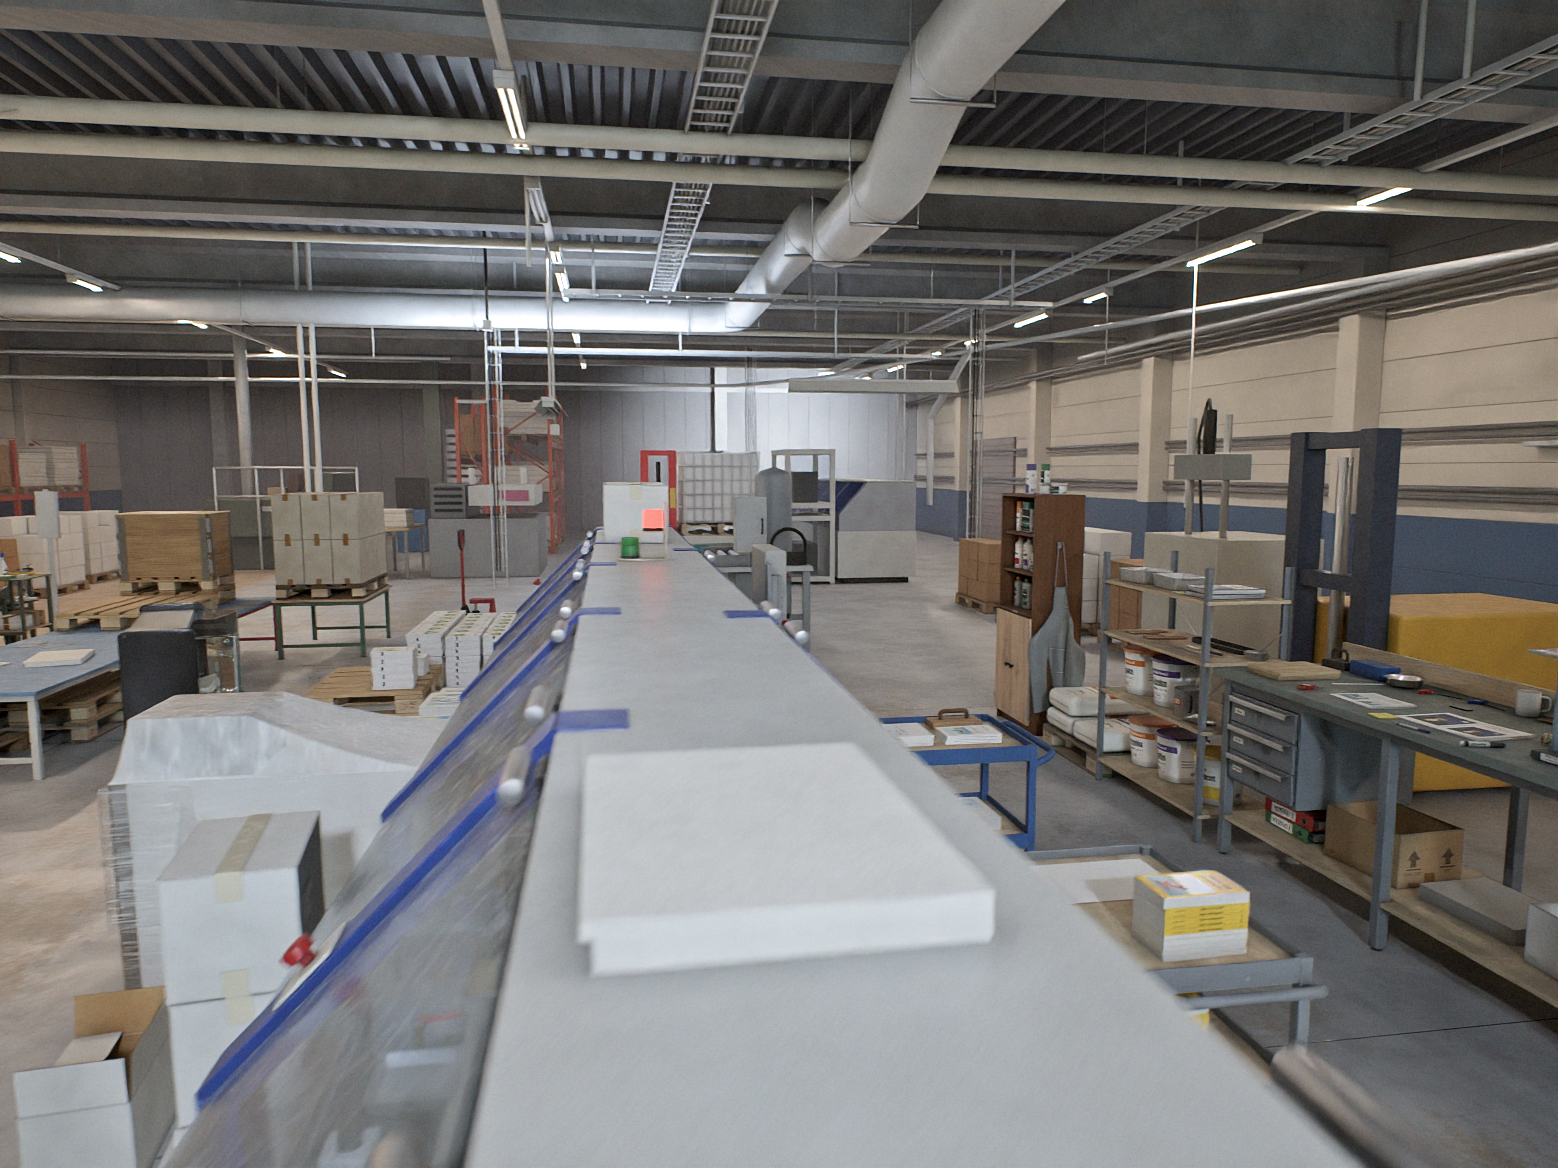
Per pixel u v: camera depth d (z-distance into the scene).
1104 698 6.200
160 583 9.830
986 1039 0.579
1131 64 6.719
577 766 1.112
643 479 15.934
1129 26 6.799
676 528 16.105
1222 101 7.123
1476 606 6.053
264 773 3.301
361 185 10.544
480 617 7.599
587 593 2.663
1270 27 6.956
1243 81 6.856
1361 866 4.296
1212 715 5.486
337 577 10.247
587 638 1.954
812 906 0.674
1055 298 16.824
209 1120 1.118
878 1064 0.555
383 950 1.089
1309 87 6.936
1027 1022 0.597
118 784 3.230
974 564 13.841
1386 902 3.999
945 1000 0.622
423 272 15.208
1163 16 6.828
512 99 6.480
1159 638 5.809
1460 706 4.171
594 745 1.196
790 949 0.677
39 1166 2.607
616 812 0.857
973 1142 0.491
